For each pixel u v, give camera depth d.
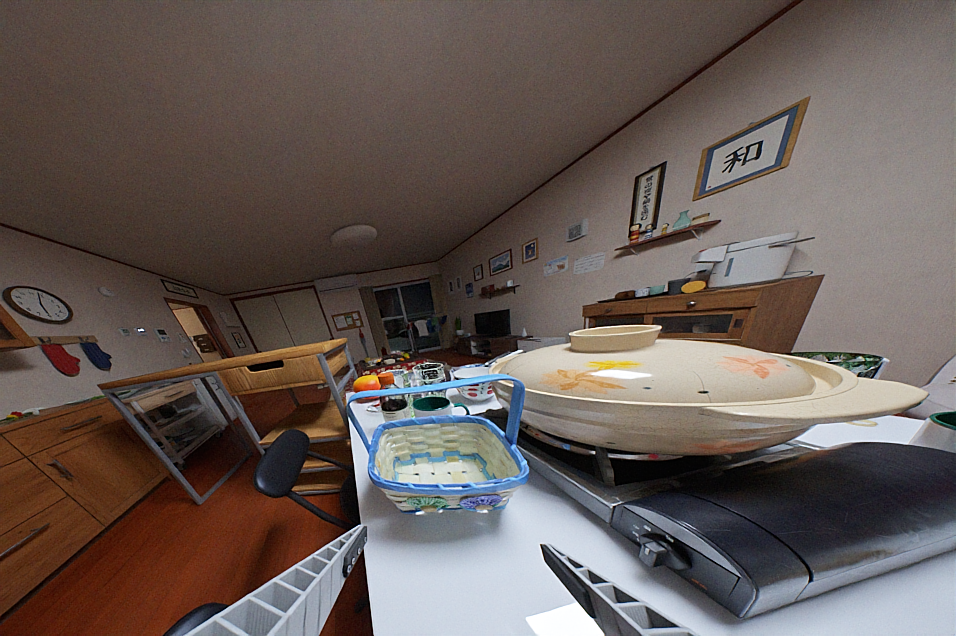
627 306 1.539
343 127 1.167
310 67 0.881
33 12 0.634
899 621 0.149
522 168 1.822
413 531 0.273
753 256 1.100
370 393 0.260
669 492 0.209
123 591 0.815
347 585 0.705
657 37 1.002
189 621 0.240
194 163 1.222
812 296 1.108
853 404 0.157
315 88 0.959
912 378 0.983
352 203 1.885
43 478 0.947
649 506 0.193
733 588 0.155
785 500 0.175
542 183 2.125
